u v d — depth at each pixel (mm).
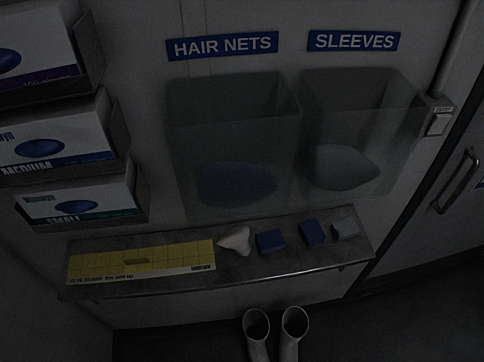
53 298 896
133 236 739
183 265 683
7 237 682
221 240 692
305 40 440
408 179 767
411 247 1160
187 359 1367
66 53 319
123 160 463
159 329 1398
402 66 496
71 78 337
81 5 344
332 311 1532
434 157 715
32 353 713
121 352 1358
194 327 1437
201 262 689
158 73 443
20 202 490
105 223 560
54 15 284
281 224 765
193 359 1368
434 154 705
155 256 698
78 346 982
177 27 396
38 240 710
